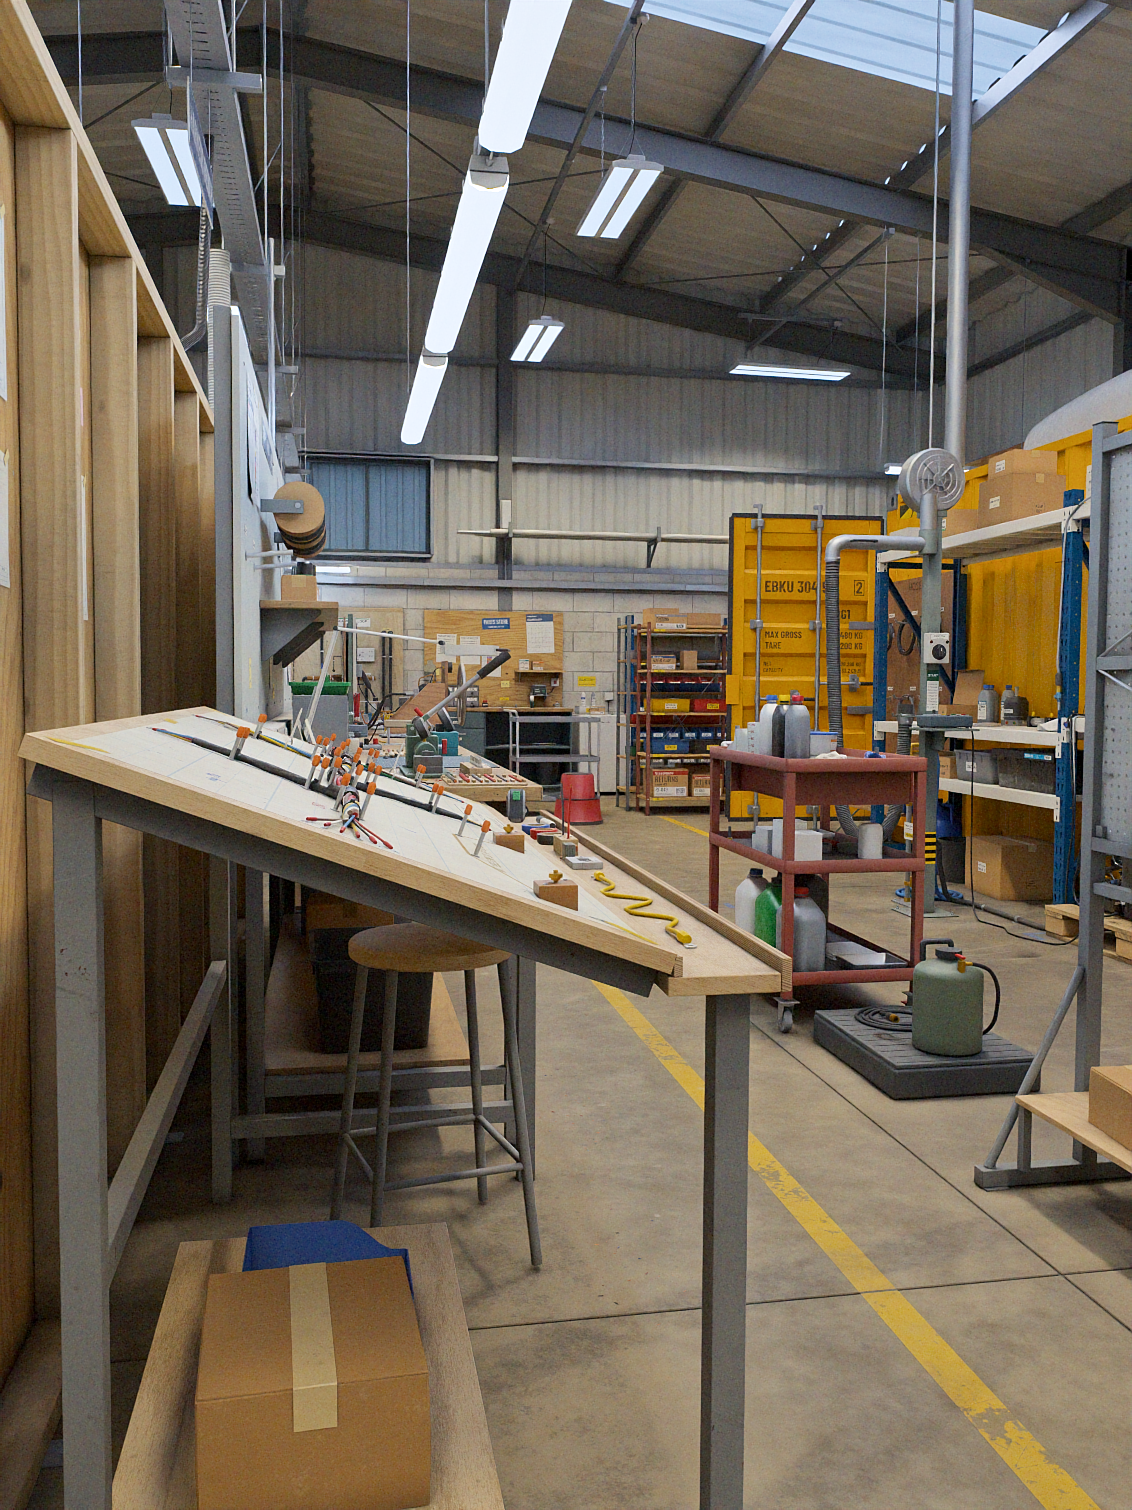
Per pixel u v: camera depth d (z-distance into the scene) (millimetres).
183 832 1231
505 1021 2405
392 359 13126
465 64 9812
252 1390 1366
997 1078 3464
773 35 8665
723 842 4666
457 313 3968
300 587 3528
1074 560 5781
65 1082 1222
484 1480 1461
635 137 9897
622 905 1717
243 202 4618
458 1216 2651
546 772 12980
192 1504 1415
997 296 12729
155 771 1231
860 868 4077
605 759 12971
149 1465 1485
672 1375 2042
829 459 14134
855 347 13993
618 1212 2677
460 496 13370
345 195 12725
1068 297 10698
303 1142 3076
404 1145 3060
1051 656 7215
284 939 4476
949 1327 2201
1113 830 2763
